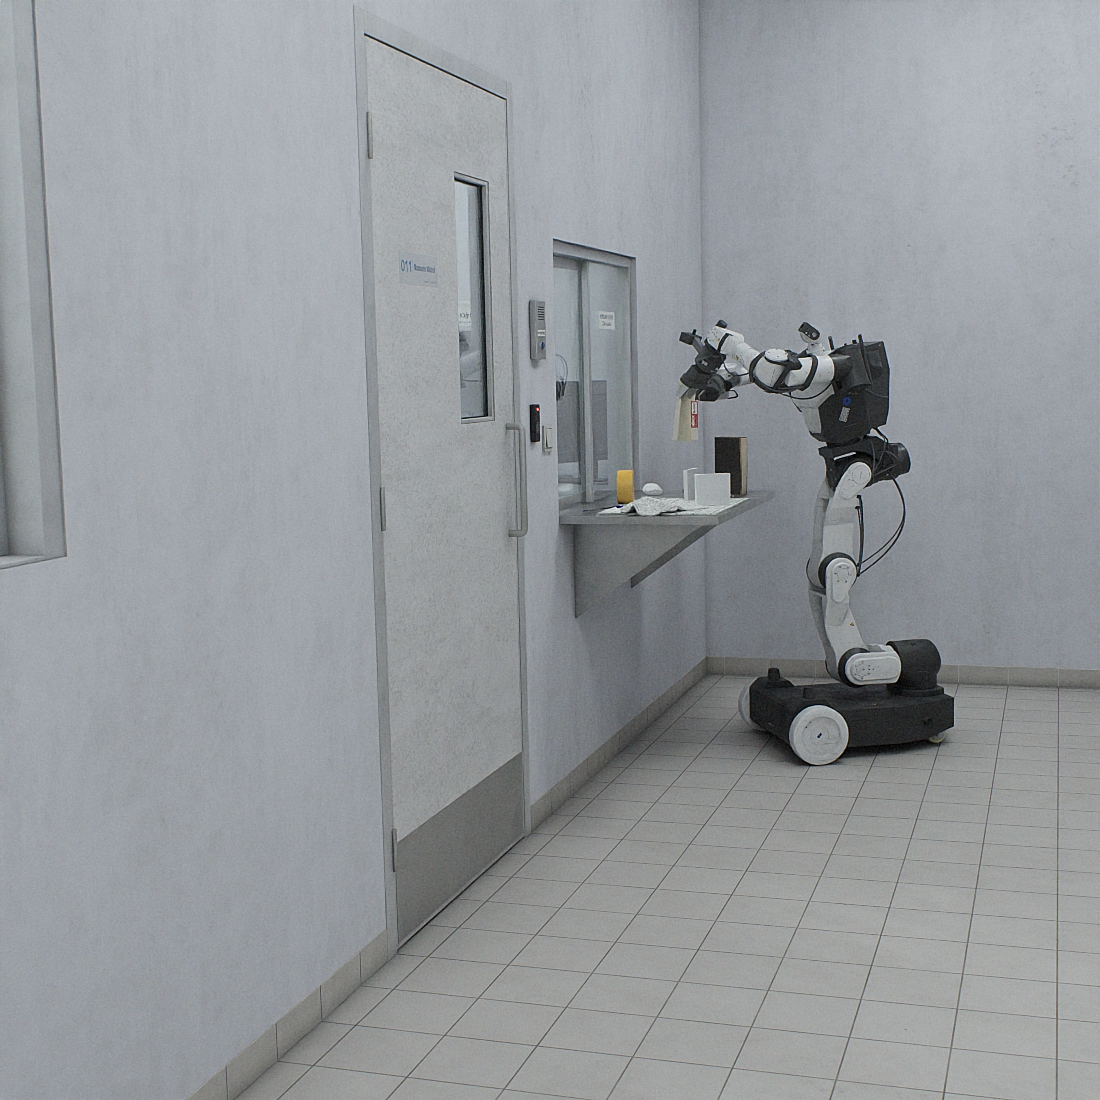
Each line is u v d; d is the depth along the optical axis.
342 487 3.417
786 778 5.221
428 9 3.843
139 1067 2.686
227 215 2.931
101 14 2.539
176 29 2.754
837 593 5.522
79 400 2.496
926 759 5.427
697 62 6.671
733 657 6.963
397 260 3.684
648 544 4.976
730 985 3.494
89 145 2.512
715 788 5.118
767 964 3.611
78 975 2.514
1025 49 6.311
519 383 4.519
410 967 3.643
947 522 6.618
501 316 4.374
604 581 5.035
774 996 3.427
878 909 3.955
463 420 4.114
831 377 5.253
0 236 2.382
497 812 4.393
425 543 3.870
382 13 3.584
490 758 4.337
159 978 2.742
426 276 3.852
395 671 3.705
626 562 5.005
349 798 3.472
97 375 2.541
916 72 6.447
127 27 2.610
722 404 6.848
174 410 2.764
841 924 3.856
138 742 2.669
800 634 6.862
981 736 5.738
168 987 2.771
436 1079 3.064
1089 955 3.620
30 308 2.381
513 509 4.493
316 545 3.301
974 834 4.560
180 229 2.775
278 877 3.159
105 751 2.577
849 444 5.514
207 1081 2.901
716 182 6.745
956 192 6.454
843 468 5.525
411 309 3.767
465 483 4.126
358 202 3.475
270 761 3.120
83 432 2.507
